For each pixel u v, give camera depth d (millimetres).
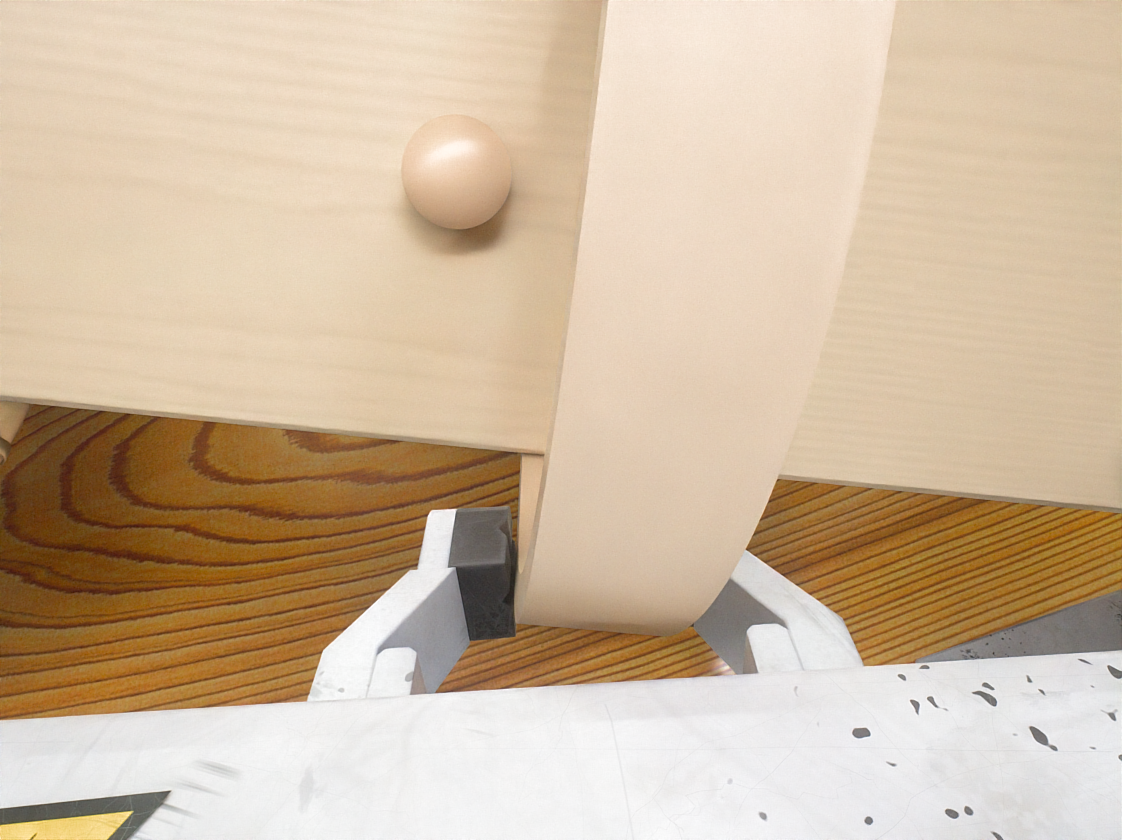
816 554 560
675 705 84
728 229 56
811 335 60
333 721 85
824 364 175
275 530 597
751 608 109
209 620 568
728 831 71
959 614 534
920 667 87
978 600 538
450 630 121
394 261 166
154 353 171
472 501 597
